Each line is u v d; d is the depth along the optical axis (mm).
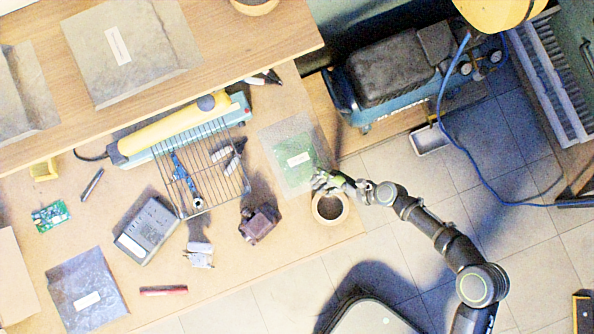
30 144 1028
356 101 2069
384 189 1379
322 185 1557
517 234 2457
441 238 1270
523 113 2510
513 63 2373
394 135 2452
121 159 1536
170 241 1606
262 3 1007
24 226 1609
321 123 2401
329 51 2242
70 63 1043
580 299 2374
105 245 1604
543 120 2345
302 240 1608
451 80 2138
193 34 1050
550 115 2315
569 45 2099
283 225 1612
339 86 2102
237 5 1024
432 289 2432
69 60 1044
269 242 1607
